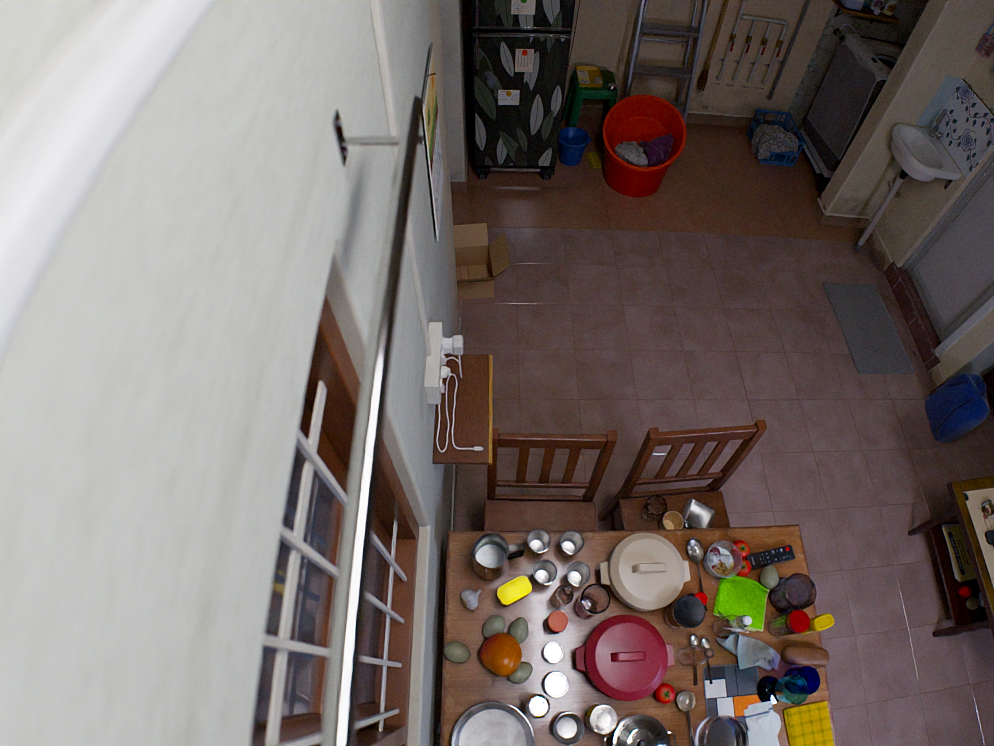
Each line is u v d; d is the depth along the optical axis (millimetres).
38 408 166
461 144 3293
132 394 222
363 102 638
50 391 172
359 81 613
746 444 1823
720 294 3188
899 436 2703
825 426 2740
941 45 2313
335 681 280
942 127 2657
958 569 2160
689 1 3243
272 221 377
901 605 2253
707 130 4028
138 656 215
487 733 1420
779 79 3680
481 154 3465
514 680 1471
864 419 2758
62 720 164
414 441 1160
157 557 237
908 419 2754
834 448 2675
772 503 2533
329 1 476
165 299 247
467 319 3088
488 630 1543
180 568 257
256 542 352
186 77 250
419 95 1156
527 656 1548
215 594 292
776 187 3702
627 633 1484
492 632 1539
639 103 3437
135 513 222
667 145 3426
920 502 2509
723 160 3840
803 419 2763
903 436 2702
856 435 2711
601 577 1595
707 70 3609
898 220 3139
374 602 978
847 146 3288
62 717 164
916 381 2879
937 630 2151
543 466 1890
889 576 2327
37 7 148
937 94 2559
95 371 197
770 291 3205
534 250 3355
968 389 2442
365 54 635
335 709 272
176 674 245
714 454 1874
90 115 143
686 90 3831
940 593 2267
